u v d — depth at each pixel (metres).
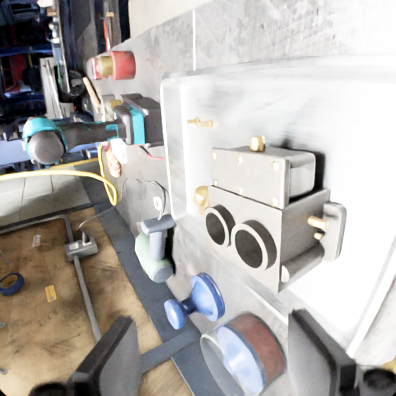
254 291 0.300
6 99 9.919
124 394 0.074
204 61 0.328
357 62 0.137
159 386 0.512
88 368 0.060
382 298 0.159
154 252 0.611
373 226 0.189
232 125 0.310
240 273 0.329
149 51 0.467
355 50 0.167
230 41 0.276
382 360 0.202
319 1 0.176
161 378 0.529
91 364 0.062
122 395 0.072
